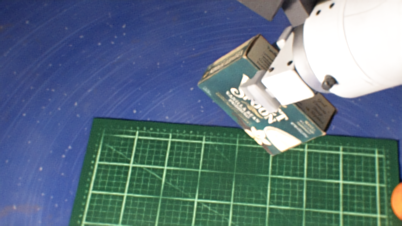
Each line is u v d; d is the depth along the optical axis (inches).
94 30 54.92
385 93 51.10
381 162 47.88
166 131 49.58
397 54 25.33
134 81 52.15
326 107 32.12
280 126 32.61
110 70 52.76
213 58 53.18
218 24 55.00
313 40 27.43
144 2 56.41
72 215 46.19
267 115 32.52
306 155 48.29
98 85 52.02
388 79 26.59
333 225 45.43
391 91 51.18
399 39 24.88
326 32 26.97
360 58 26.22
